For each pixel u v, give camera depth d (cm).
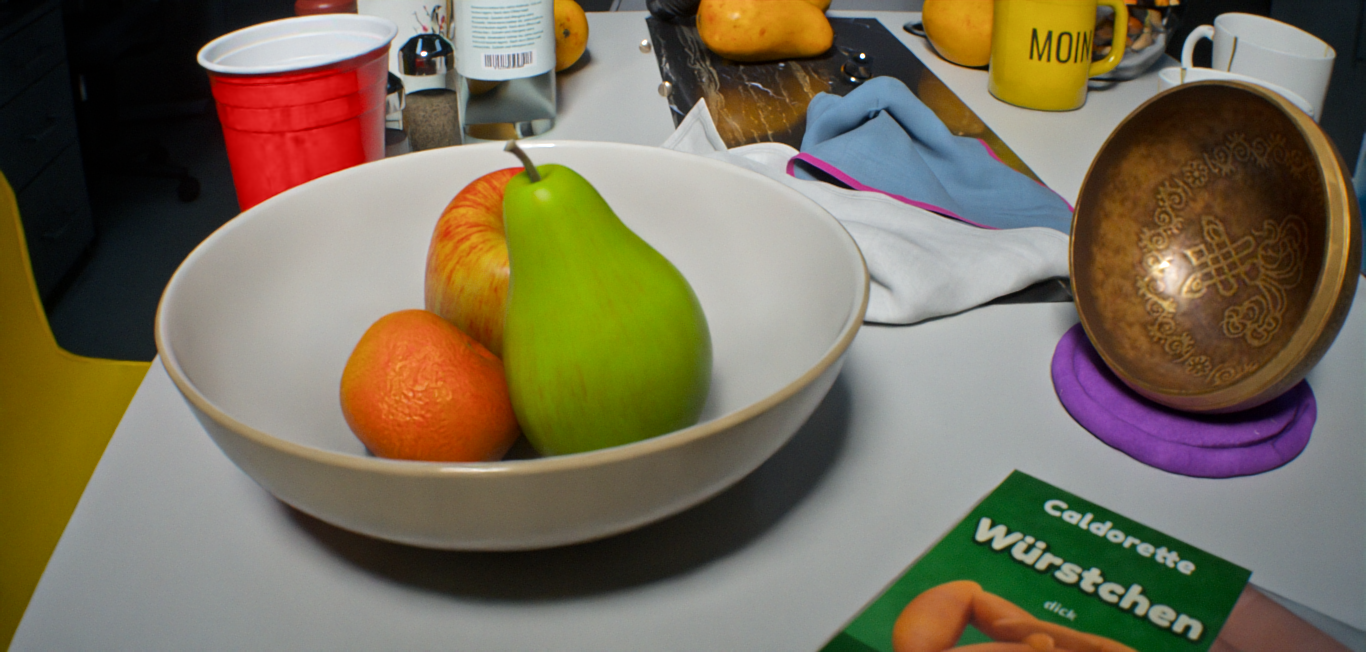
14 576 76.2
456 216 40.0
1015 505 34.5
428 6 73.9
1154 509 39.4
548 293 33.8
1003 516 34.1
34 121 202.9
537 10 69.5
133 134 313.9
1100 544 32.7
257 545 37.2
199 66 334.9
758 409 30.3
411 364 35.5
